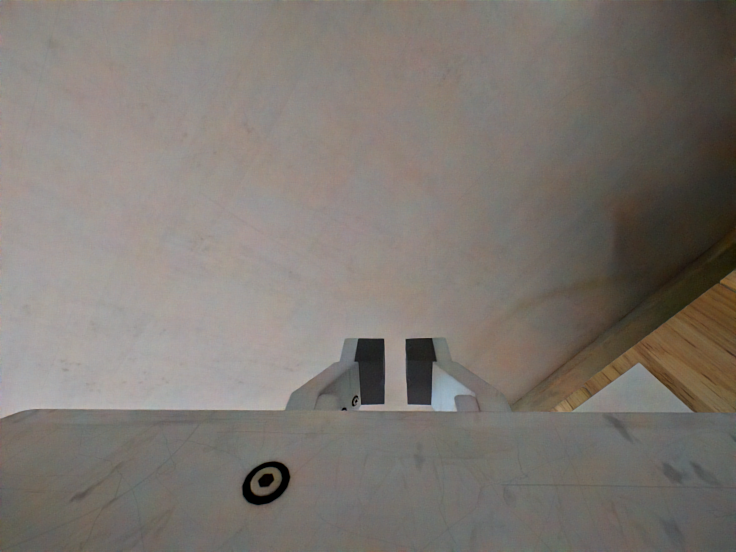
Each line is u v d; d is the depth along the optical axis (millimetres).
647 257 520
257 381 457
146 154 269
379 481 61
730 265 563
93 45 225
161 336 374
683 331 217
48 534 55
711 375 199
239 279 358
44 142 248
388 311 444
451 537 52
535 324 548
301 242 351
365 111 293
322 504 58
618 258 503
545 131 349
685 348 213
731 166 450
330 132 295
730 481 59
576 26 297
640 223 470
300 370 467
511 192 383
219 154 283
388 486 60
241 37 242
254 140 284
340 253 372
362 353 115
